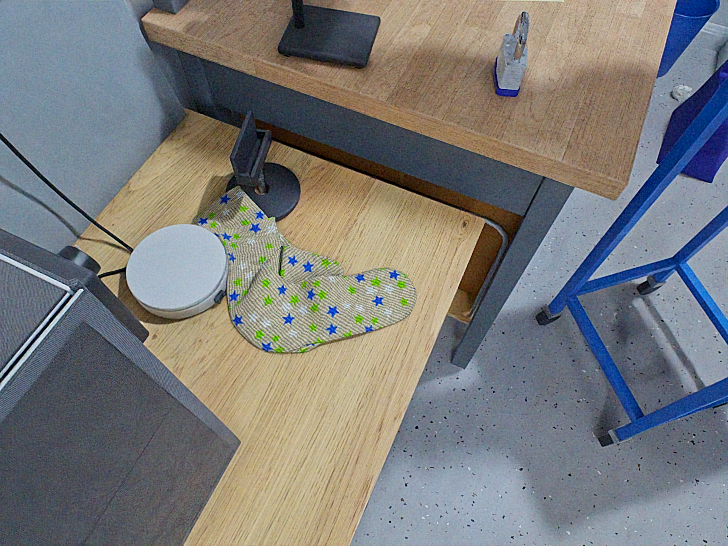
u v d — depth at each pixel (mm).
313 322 696
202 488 562
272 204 791
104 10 708
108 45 728
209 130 883
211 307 719
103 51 724
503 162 759
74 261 375
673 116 1943
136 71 782
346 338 699
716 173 1837
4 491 267
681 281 1618
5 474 263
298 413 649
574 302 1351
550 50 770
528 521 1277
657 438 1380
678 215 1744
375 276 741
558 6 823
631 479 1329
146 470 414
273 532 583
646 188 980
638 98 722
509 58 687
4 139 591
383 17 803
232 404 653
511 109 708
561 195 753
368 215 800
